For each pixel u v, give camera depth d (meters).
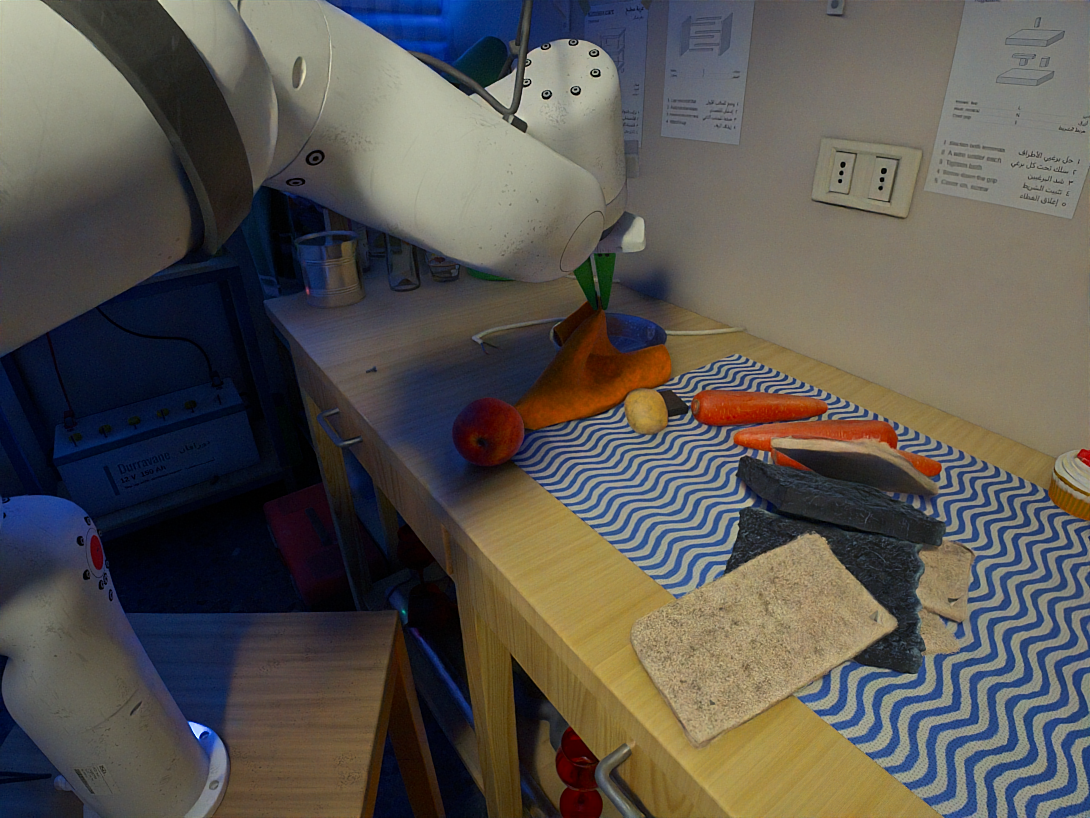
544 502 0.532
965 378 0.638
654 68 0.857
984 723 0.333
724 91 0.775
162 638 0.621
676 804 0.390
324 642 0.624
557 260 0.353
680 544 0.481
